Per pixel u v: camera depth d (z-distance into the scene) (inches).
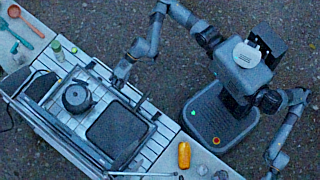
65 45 113.09
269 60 95.04
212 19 151.20
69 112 106.20
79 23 149.48
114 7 151.39
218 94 133.29
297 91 99.03
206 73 145.83
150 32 95.98
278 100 92.57
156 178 104.76
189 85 144.43
